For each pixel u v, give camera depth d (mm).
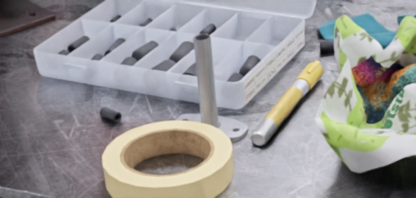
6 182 881
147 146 893
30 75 1074
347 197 817
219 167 829
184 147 898
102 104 1000
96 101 1007
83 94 1023
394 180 834
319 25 1130
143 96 1008
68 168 894
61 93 1029
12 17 1210
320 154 881
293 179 848
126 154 872
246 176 858
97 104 1001
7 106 1013
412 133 873
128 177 827
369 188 826
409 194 814
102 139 936
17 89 1046
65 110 995
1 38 1170
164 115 969
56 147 930
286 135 915
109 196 848
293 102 946
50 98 1021
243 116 954
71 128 960
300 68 1036
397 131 859
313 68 992
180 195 815
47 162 907
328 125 825
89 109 992
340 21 934
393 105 897
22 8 1234
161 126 900
